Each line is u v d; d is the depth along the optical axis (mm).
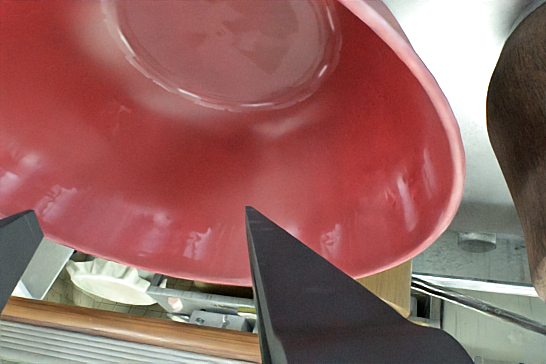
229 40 300
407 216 231
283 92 332
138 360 427
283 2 268
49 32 288
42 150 316
